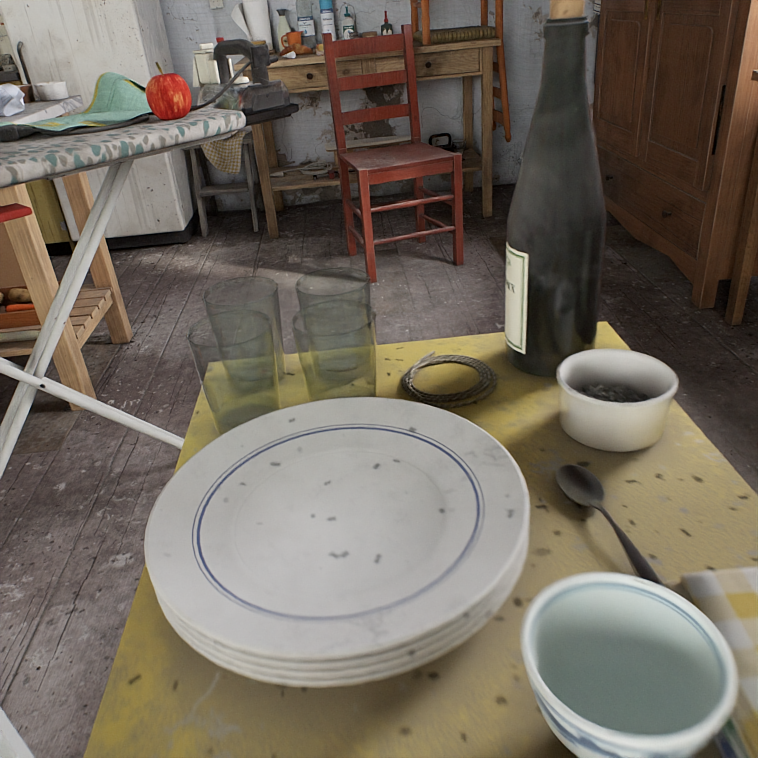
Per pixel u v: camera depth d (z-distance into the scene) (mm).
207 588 379
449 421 496
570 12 495
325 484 466
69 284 1348
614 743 259
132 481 1706
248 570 400
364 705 348
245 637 341
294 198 3849
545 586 407
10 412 1336
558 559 425
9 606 1370
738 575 335
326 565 399
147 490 1668
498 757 319
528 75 3608
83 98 2966
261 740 337
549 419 560
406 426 505
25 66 2851
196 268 3072
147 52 2953
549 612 323
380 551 406
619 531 426
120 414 1456
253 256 3150
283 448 500
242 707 353
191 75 3502
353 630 343
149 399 2061
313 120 3648
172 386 2122
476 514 418
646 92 2453
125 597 1367
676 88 2240
